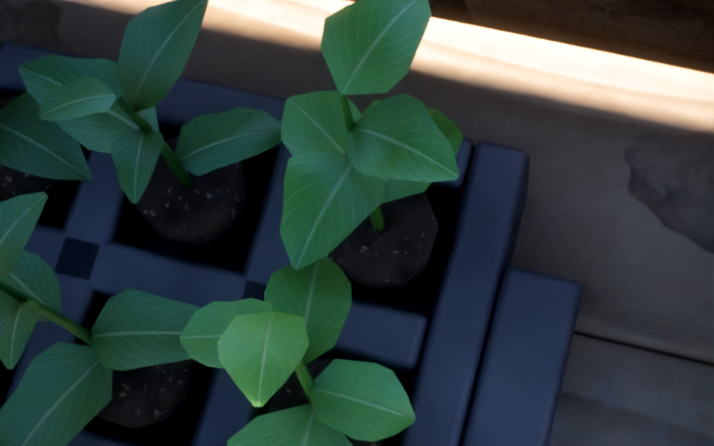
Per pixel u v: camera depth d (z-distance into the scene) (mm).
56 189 432
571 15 815
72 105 317
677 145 451
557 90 461
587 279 440
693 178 447
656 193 446
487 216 408
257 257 411
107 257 416
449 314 400
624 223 444
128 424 391
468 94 464
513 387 391
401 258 397
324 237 335
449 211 437
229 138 391
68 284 415
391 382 350
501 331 397
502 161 413
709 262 437
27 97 391
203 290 410
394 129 326
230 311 316
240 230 432
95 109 317
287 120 367
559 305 397
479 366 397
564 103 460
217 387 400
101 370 375
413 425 391
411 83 468
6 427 377
